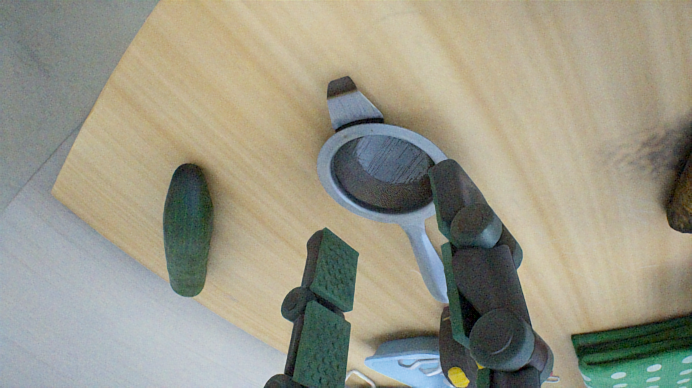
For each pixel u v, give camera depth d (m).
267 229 0.283
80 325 0.351
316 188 0.234
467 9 0.135
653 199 0.174
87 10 0.458
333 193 0.205
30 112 0.367
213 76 0.188
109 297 0.389
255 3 0.153
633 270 0.221
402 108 0.177
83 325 0.353
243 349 0.506
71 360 0.328
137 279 0.425
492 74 0.152
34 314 0.314
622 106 0.144
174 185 0.230
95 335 0.360
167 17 0.166
